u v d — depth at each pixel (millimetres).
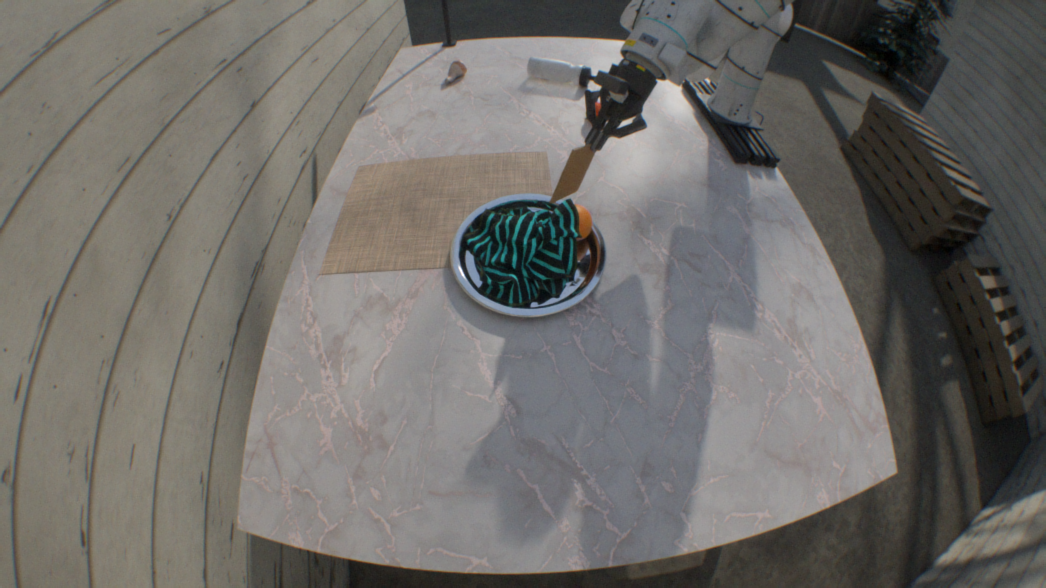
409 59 1246
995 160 1058
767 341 589
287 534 429
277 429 521
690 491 467
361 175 844
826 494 429
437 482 489
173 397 440
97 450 245
